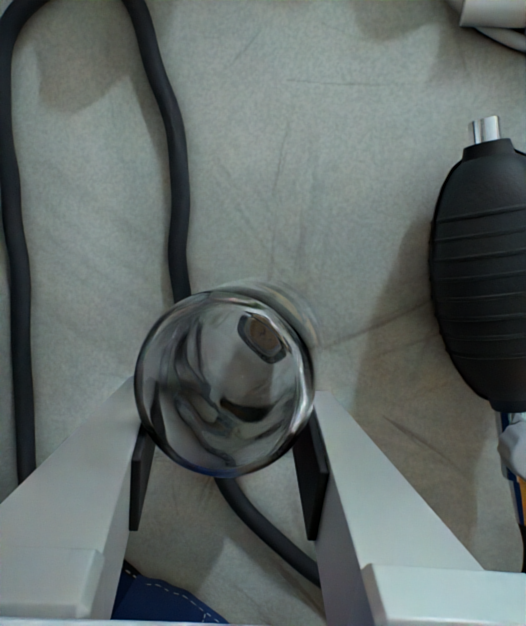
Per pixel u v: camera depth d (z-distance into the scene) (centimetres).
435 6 19.0
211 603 23.0
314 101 20.0
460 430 20.7
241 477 22.2
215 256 21.2
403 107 19.6
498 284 16.1
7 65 20.9
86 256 21.9
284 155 20.4
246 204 20.8
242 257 21.0
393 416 21.0
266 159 20.5
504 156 16.6
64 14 20.8
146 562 23.2
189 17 20.2
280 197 20.6
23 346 22.1
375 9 19.3
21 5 20.3
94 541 8.8
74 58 21.0
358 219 20.3
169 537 22.9
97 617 8.1
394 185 19.9
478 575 8.6
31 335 22.7
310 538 12.1
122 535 10.9
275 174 20.5
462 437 20.7
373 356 20.8
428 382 20.7
